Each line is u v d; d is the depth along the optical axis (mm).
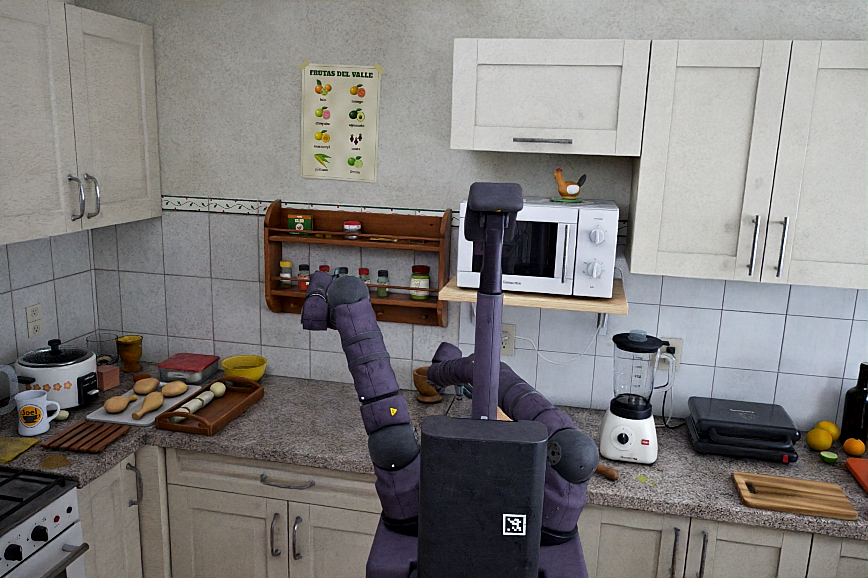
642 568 1998
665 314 2395
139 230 2760
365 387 1537
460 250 2111
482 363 1382
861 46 1834
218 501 2244
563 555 1459
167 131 2652
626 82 1971
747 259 2000
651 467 2084
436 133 2443
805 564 1889
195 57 2569
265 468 2192
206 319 2778
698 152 1977
